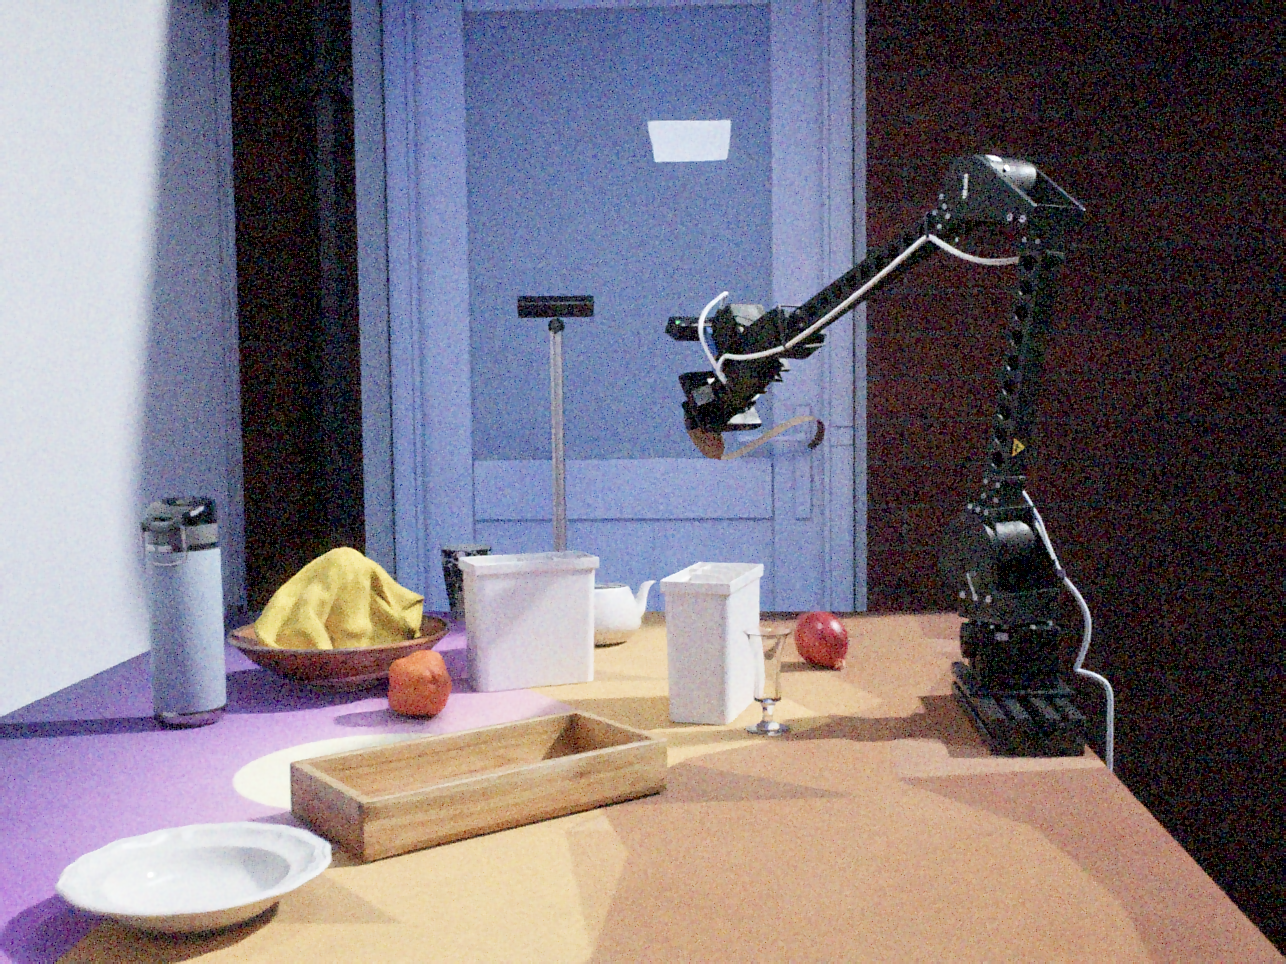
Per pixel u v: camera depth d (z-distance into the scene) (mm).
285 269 2467
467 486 2714
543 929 969
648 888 1045
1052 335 2401
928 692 1687
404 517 2704
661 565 2714
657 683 1757
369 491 2529
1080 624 2432
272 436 2489
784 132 2635
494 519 2717
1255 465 2397
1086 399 2405
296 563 2503
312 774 1178
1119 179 2377
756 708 1616
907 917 982
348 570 1743
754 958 915
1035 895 1021
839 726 1527
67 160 1790
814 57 2622
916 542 2438
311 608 1706
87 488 1837
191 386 2182
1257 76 2353
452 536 2723
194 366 2195
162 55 2083
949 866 1084
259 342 2479
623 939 949
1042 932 952
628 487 2697
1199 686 2428
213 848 1069
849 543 2660
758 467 2680
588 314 2242
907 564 2442
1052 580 1522
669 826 1190
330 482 2401
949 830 1170
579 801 1225
